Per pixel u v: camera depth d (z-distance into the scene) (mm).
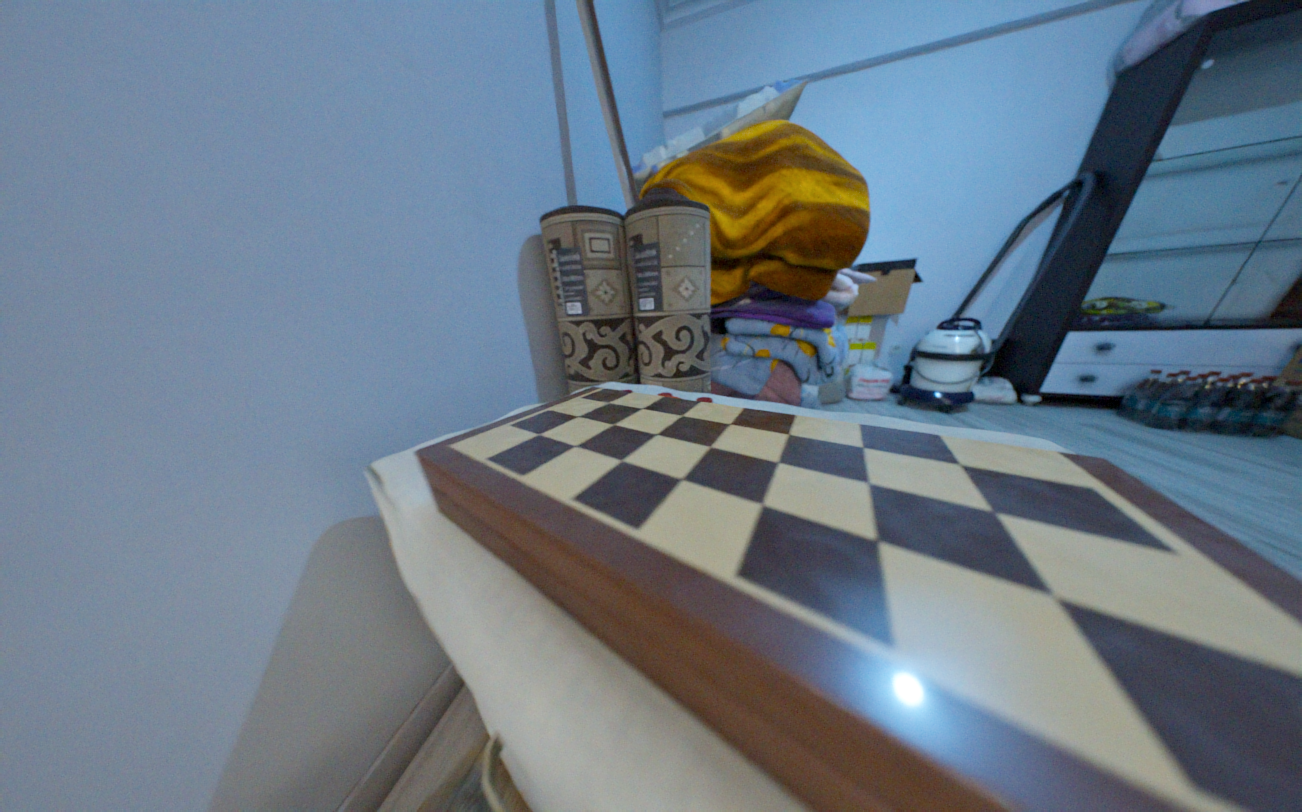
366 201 395
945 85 1669
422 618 502
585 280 689
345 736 402
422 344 479
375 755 440
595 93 1032
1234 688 66
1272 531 819
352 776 412
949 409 1724
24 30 201
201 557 281
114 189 233
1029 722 63
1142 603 85
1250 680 67
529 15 686
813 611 88
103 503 235
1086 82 1534
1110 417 1571
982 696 67
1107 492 130
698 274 701
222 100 280
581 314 719
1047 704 65
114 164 232
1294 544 776
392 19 414
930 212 1880
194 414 274
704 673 94
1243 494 963
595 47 768
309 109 338
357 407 397
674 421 240
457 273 535
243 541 306
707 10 1770
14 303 202
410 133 445
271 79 309
